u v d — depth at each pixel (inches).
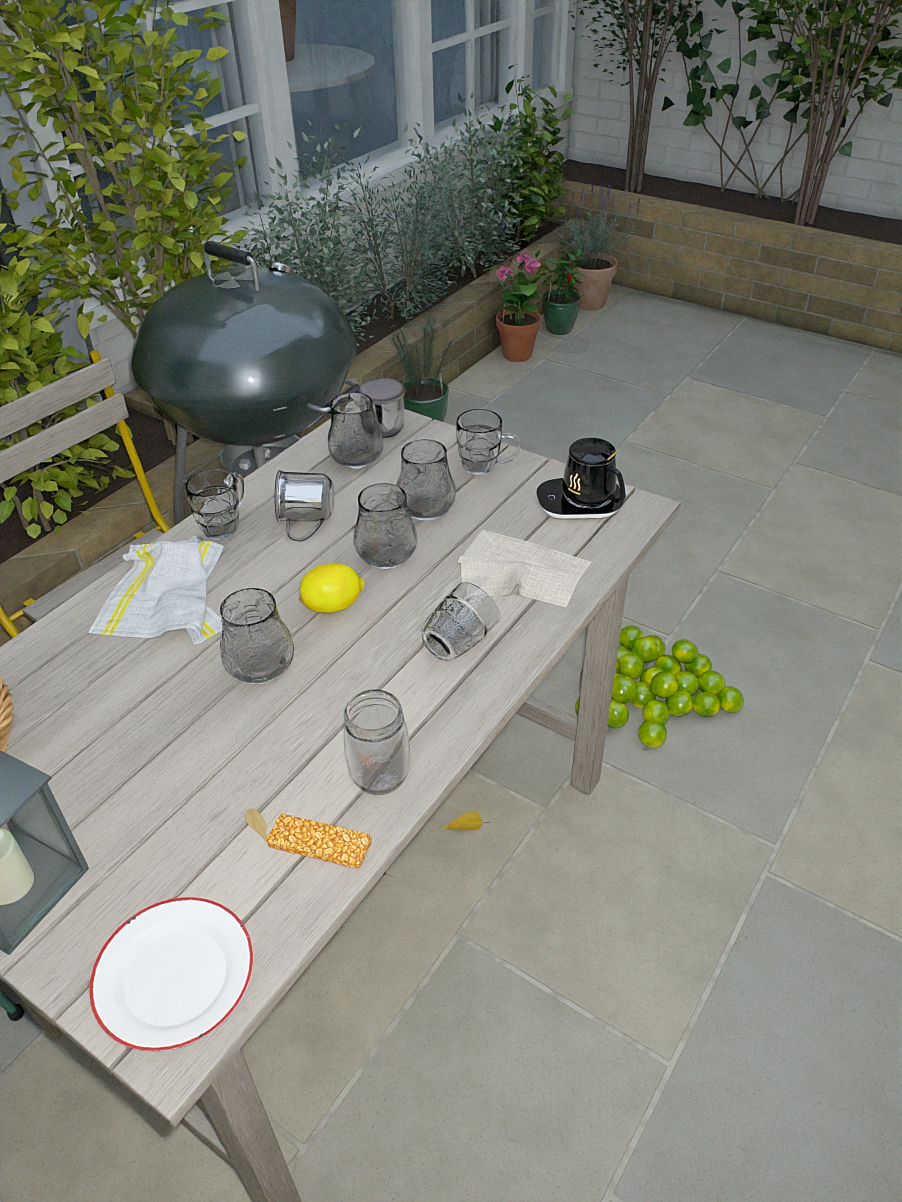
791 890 74.20
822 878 74.92
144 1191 59.03
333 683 52.04
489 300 137.53
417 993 68.63
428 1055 65.13
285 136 113.90
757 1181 58.85
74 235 81.14
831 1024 66.18
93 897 42.31
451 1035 66.15
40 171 89.83
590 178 165.43
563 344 145.41
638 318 151.50
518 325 137.66
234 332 72.61
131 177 80.56
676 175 164.01
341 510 64.20
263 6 104.08
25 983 39.31
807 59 130.64
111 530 88.47
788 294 145.68
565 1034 66.05
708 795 81.22
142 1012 38.13
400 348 120.30
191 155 84.67
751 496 114.16
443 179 132.94
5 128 85.07
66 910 41.88
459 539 61.54
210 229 89.59
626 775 83.16
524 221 161.84
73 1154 60.70
